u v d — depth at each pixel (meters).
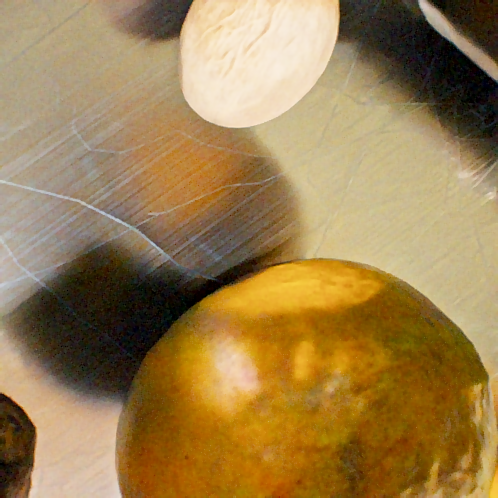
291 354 0.177
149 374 0.188
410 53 0.193
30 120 0.150
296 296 0.184
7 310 0.174
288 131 0.187
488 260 0.271
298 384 0.174
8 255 0.166
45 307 0.180
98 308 0.188
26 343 0.183
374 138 0.204
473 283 0.275
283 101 0.148
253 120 0.150
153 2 0.149
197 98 0.148
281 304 0.183
